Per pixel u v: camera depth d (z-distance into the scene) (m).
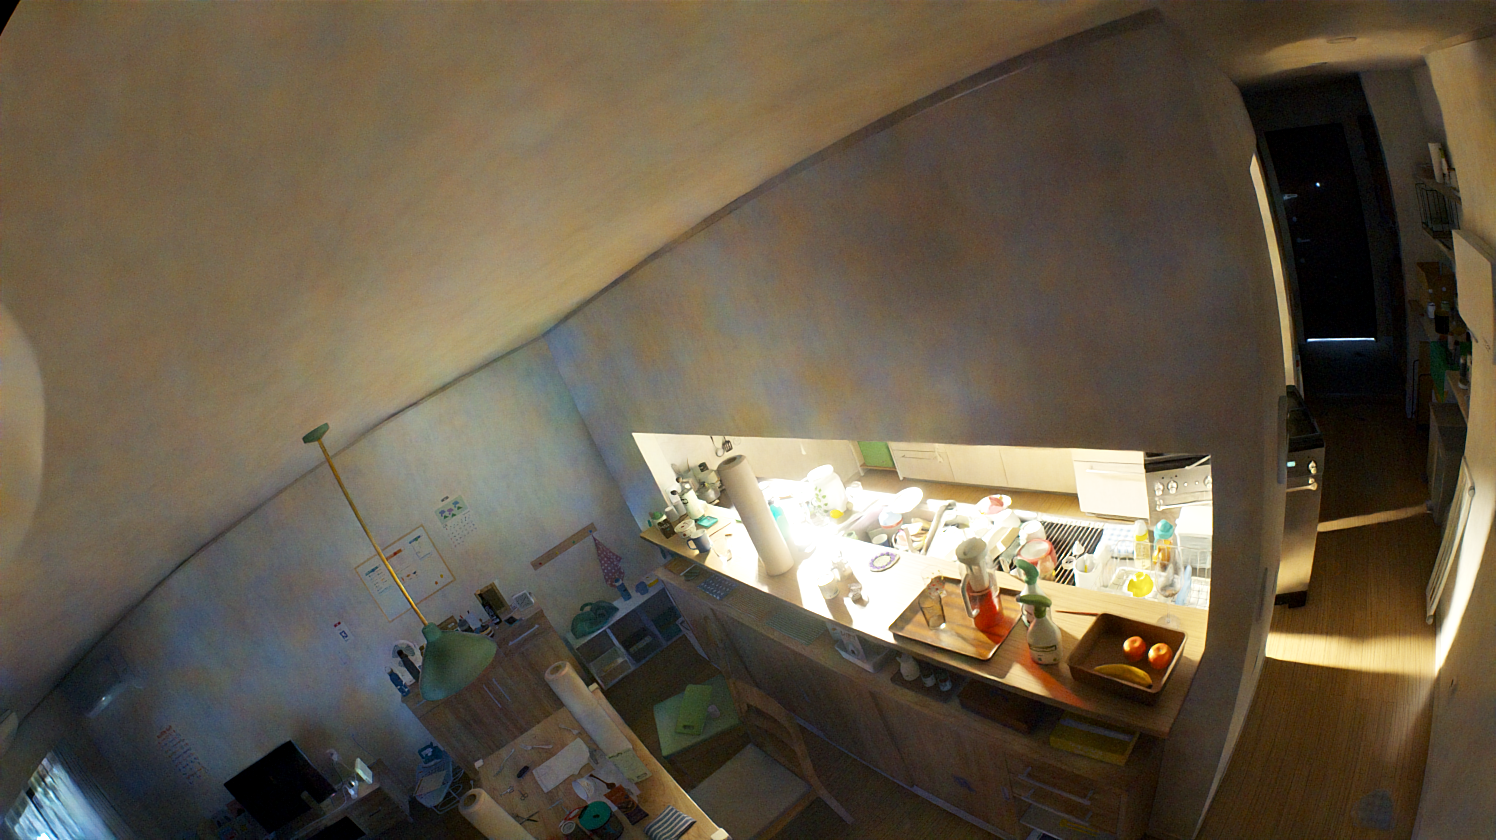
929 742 1.731
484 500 3.584
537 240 0.859
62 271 0.096
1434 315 1.241
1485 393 0.606
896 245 1.193
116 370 0.219
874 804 2.121
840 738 2.374
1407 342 1.770
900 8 0.423
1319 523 1.962
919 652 1.499
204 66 0.099
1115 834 1.082
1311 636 1.512
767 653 2.554
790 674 2.404
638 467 3.478
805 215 1.357
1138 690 0.949
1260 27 0.566
